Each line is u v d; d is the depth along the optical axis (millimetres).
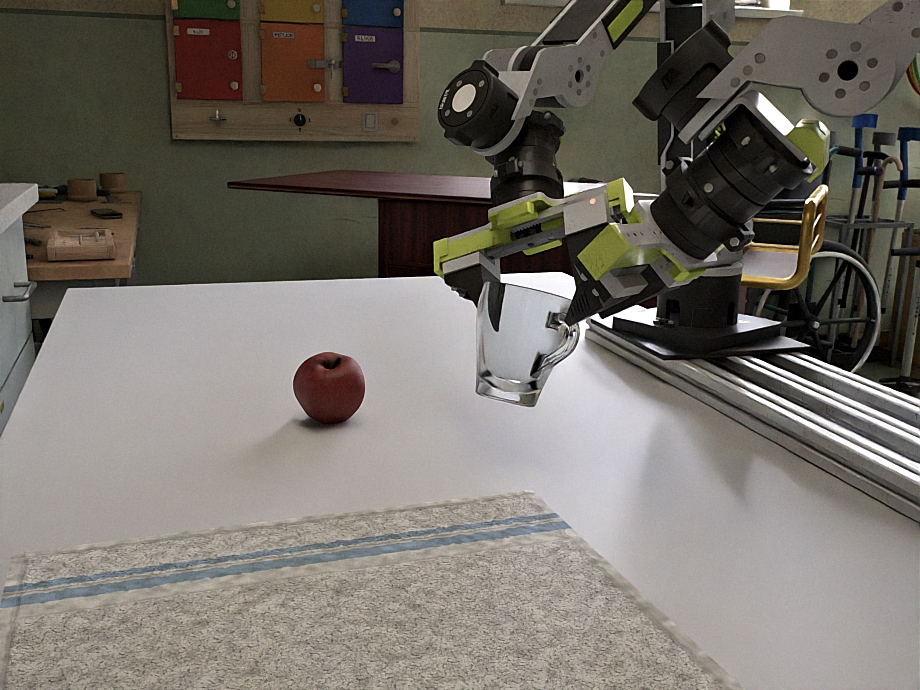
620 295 659
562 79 849
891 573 630
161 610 557
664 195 670
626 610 568
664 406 971
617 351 1164
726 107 624
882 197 4240
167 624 543
